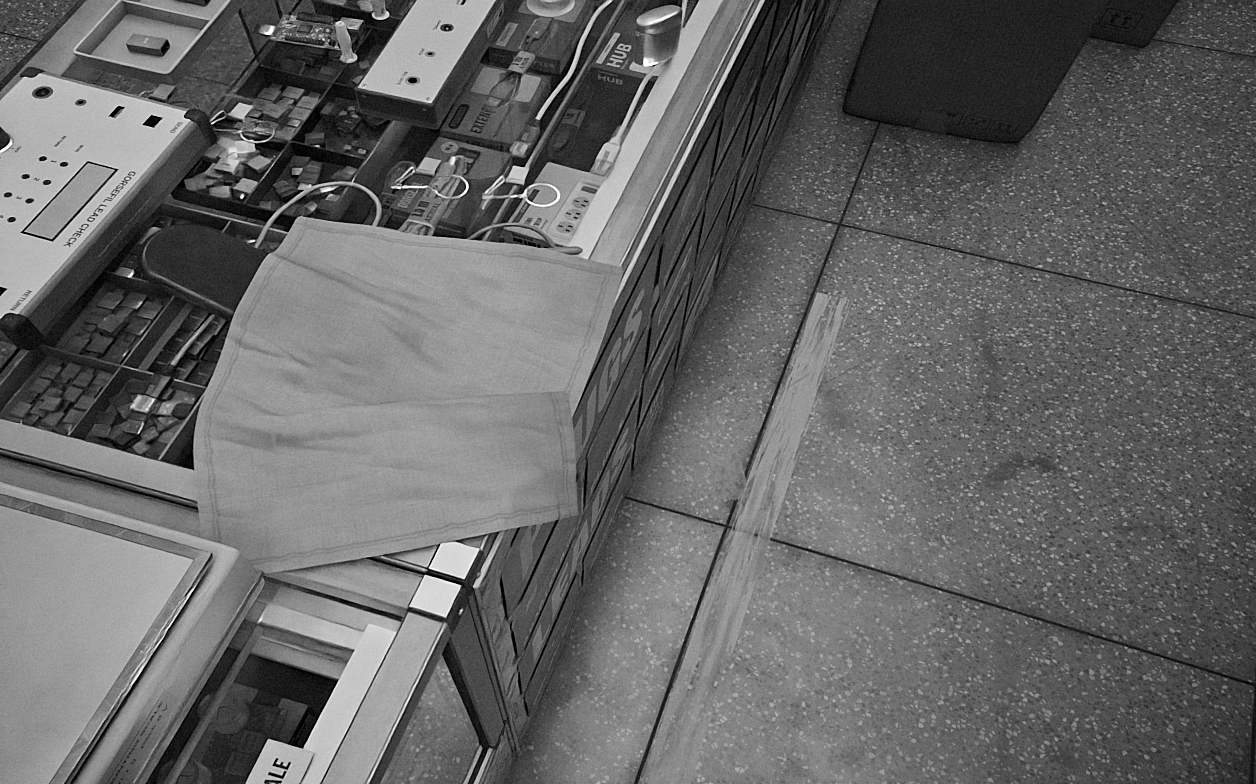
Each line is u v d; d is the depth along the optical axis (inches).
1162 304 78.52
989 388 75.19
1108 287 79.26
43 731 26.72
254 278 36.36
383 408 34.04
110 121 38.92
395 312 35.90
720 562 69.11
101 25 42.75
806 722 64.52
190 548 28.79
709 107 42.70
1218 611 67.75
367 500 33.34
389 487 33.41
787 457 72.63
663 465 72.43
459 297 36.95
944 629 67.10
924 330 77.51
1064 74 78.48
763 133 66.25
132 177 37.63
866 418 74.07
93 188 37.39
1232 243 81.13
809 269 80.19
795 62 68.96
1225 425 73.81
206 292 36.24
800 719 64.60
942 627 67.16
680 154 41.06
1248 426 73.78
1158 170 84.57
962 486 71.63
